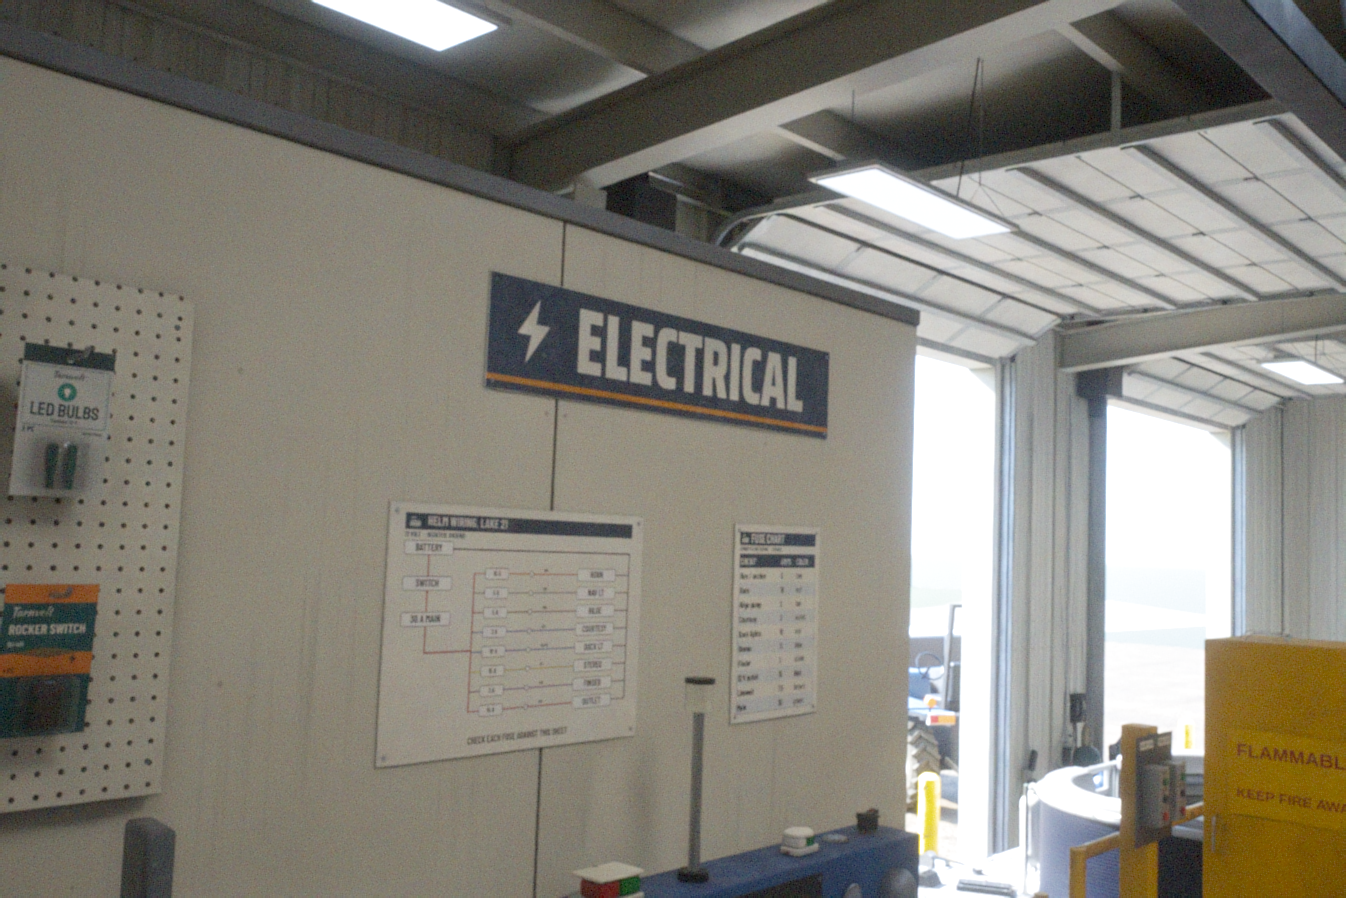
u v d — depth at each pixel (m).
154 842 1.330
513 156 6.247
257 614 1.610
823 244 7.458
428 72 5.846
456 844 1.837
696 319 2.263
